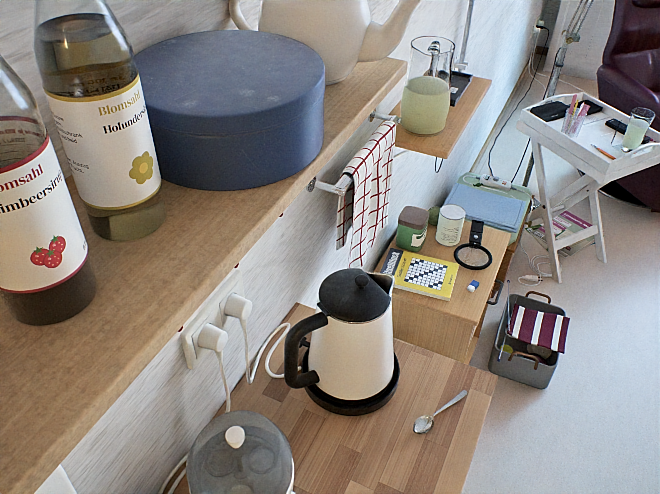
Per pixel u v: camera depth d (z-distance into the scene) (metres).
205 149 0.499
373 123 1.341
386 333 0.945
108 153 0.415
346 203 1.234
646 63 2.776
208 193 0.527
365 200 1.188
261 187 0.535
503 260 2.247
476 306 1.594
